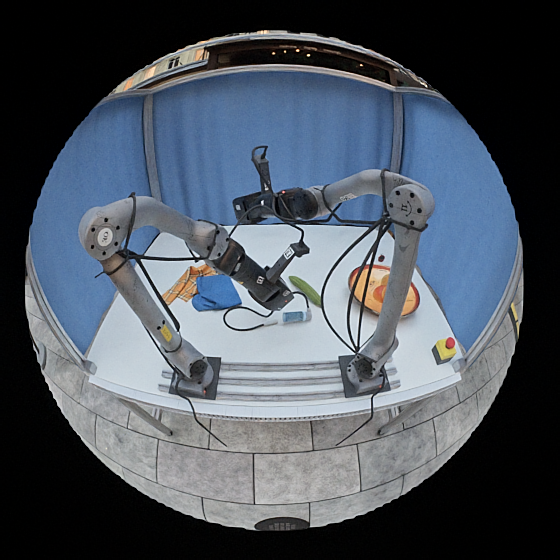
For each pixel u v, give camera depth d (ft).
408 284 1.187
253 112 2.967
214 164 3.552
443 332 2.202
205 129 3.091
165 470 2.737
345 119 2.975
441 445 2.657
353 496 2.329
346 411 1.663
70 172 1.407
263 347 2.210
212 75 2.293
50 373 3.464
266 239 3.818
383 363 1.518
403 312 2.357
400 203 0.937
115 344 2.117
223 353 2.147
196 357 1.516
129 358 2.002
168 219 1.078
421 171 2.721
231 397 1.724
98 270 2.349
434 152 2.208
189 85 2.476
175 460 3.007
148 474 2.488
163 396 1.740
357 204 4.025
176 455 3.110
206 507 2.111
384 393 1.742
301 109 2.951
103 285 2.469
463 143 1.445
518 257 0.836
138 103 2.306
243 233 3.995
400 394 1.713
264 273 1.837
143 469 2.559
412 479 2.149
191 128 3.069
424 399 2.326
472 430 2.287
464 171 1.689
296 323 2.445
